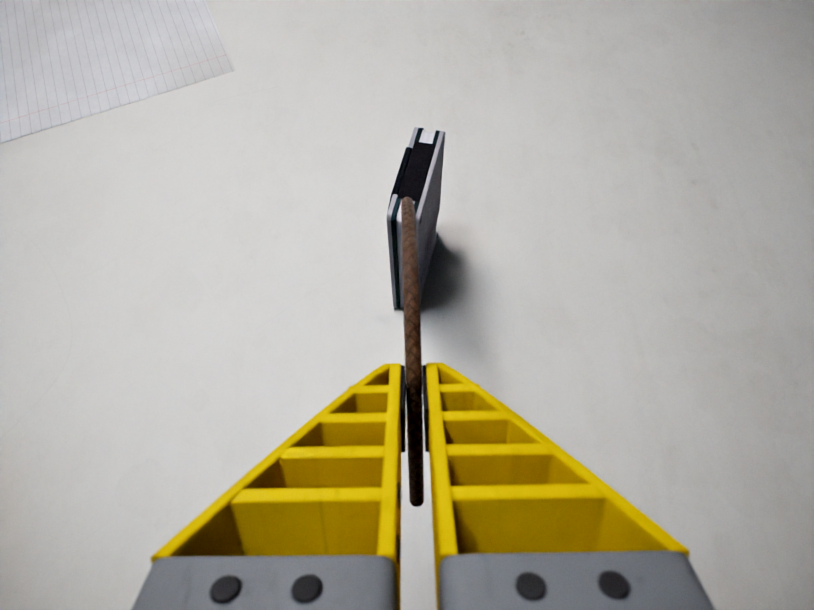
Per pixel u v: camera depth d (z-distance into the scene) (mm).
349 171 354
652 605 77
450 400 136
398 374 143
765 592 236
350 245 327
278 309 308
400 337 298
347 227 333
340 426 123
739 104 375
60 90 397
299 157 361
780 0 428
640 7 427
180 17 433
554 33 414
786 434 268
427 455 268
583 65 396
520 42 410
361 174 353
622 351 291
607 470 263
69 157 366
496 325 300
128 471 267
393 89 389
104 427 278
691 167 349
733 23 415
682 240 323
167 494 262
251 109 383
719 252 319
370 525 101
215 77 399
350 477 113
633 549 93
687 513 253
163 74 402
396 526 92
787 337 293
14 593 243
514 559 84
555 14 425
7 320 308
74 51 417
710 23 416
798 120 367
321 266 321
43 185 355
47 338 303
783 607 234
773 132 362
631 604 77
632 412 276
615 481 260
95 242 332
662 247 321
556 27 417
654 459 264
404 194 234
